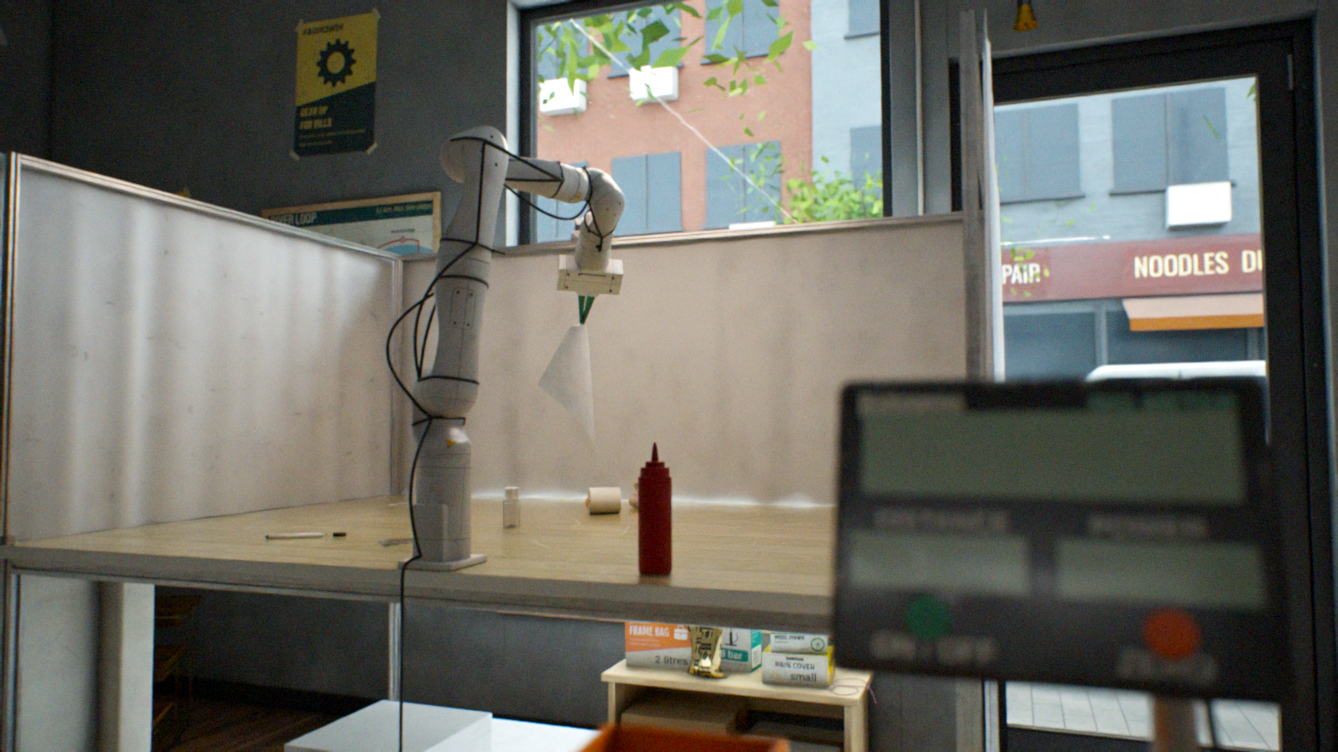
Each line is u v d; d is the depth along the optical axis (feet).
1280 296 8.741
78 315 6.736
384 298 10.097
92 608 7.501
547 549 5.768
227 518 7.685
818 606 4.237
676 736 1.758
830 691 8.820
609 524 7.122
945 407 1.549
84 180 6.725
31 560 5.988
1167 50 9.122
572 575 4.803
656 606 4.540
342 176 12.272
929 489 1.518
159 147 13.426
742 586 4.467
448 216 11.674
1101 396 1.472
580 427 9.448
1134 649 1.357
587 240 6.292
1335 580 8.393
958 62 9.776
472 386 5.125
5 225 6.210
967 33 4.138
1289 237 8.737
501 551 5.689
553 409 9.580
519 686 11.037
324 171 12.378
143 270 7.277
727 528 6.828
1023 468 1.479
